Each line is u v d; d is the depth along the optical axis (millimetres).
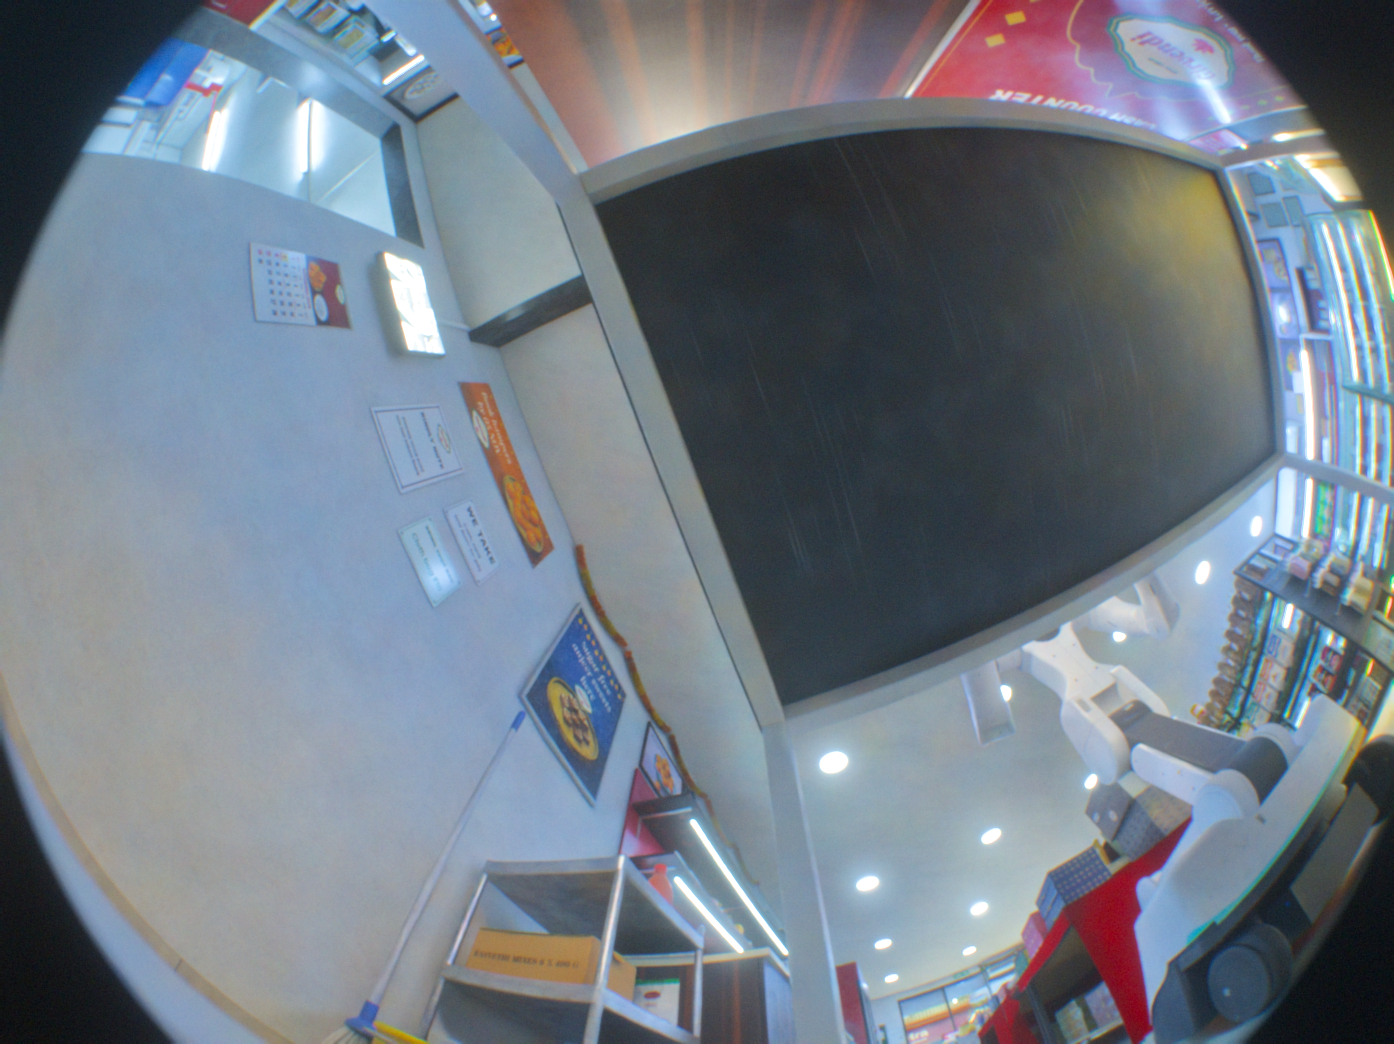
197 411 501
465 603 1384
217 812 343
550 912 926
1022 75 377
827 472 553
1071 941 1002
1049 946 904
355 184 1813
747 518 572
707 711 2819
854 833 3205
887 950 4089
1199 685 2898
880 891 3534
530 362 2228
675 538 2493
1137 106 335
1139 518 557
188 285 418
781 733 594
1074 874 980
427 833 832
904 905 3666
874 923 3778
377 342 1199
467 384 1774
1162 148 313
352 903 518
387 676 941
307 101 869
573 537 2501
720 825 3159
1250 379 452
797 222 465
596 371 2244
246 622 575
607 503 2443
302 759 597
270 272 695
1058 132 375
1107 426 518
